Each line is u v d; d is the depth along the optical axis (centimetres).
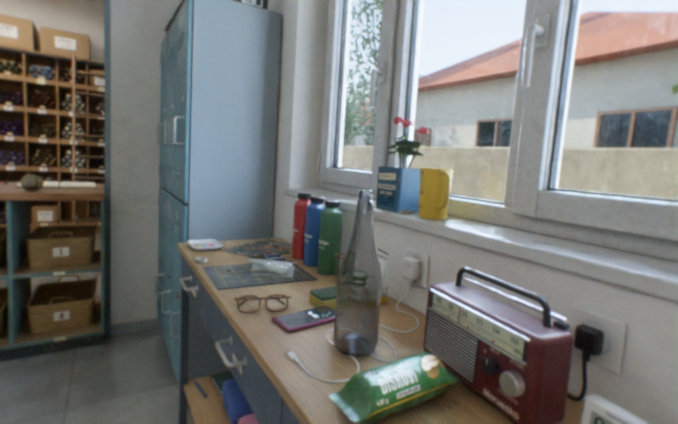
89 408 174.4
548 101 83.8
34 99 476.6
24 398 179.4
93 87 494.3
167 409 176.4
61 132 490.5
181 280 131.4
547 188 87.4
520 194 89.2
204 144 165.2
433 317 72.3
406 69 129.5
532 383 53.6
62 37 474.3
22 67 485.0
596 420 50.6
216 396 152.5
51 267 217.2
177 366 180.4
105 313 238.5
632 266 61.7
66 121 513.2
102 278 222.7
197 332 173.4
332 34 163.1
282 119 177.6
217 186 170.1
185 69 161.7
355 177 148.2
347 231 130.2
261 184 180.3
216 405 147.1
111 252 236.2
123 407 176.2
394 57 131.6
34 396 181.0
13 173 492.6
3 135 456.6
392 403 54.6
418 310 100.7
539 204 85.3
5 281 322.9
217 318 104.1
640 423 47.2
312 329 84.7
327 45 166.7
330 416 56.3
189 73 159.1
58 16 497.2
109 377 198.1
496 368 58.2
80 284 260.0
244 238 179.3
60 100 500.9
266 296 102.8
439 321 70.8
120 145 231.8
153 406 177.9
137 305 247.3
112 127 228.6
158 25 234.3
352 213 127.6
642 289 57.8
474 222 100.3
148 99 236.4
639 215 69.4
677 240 65.1
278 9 181.9
